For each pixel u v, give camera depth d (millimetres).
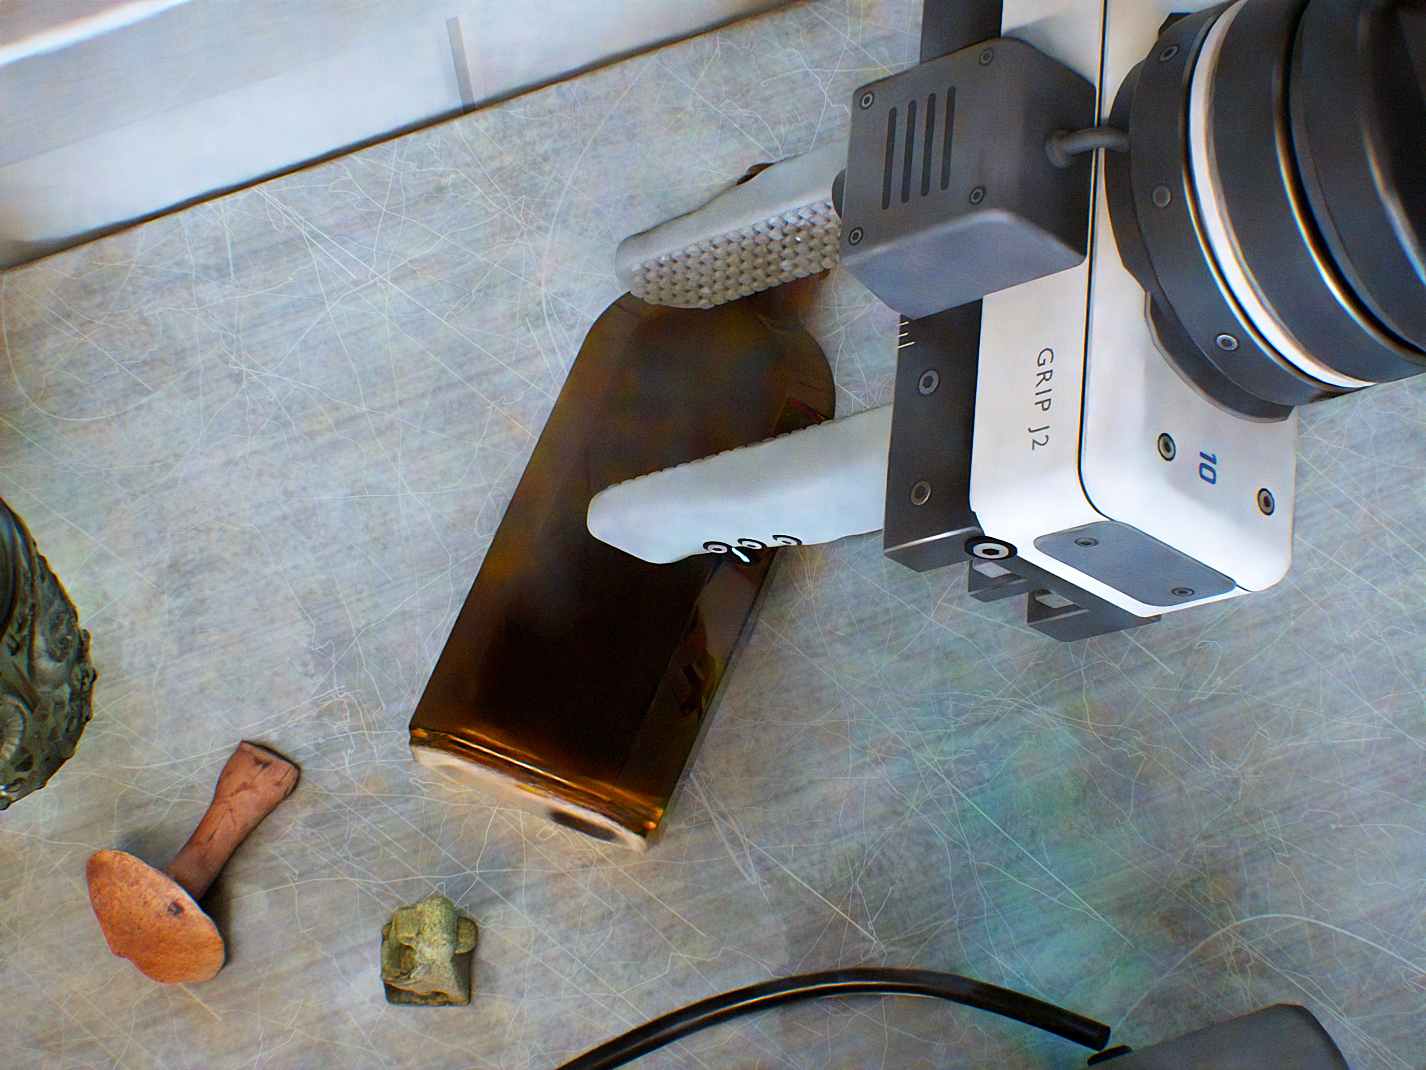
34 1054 876
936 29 648
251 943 883
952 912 883
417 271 933
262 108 911
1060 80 609
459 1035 876
